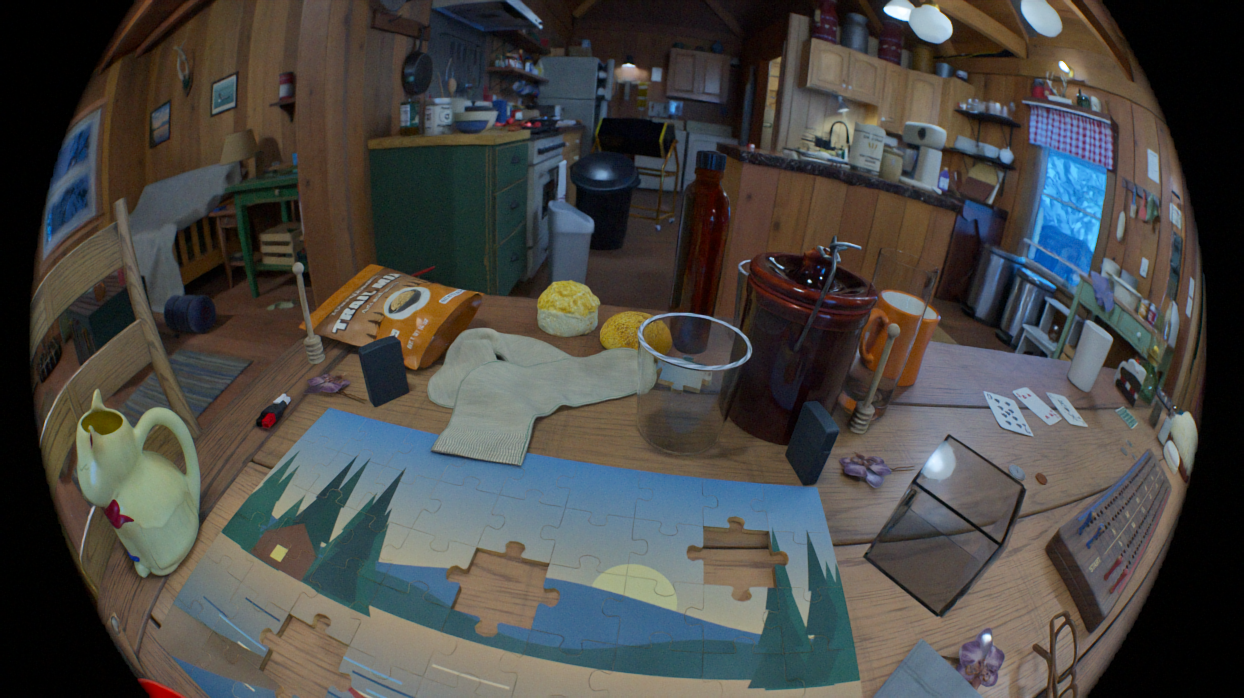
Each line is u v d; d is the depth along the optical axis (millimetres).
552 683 172
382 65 1614
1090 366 450
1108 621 106
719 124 6422
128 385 1227
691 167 5994
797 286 305
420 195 1799
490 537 251
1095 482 275
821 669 177
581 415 379
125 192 2022
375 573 211
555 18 4684
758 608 217
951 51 3179
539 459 319
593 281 2780
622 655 190
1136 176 1104
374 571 212
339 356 419
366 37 1417
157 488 157
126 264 299
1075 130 1680
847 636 194
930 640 183
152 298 1911
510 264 2189
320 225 1535
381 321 421
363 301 446
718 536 272
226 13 1696
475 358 407
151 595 122
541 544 252
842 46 3538
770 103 5926
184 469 233
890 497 302
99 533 180
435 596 207
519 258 2359
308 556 207
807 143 4235
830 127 4122
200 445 262
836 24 3362
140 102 1788
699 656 191
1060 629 130
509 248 2134
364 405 356
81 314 903
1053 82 1810
